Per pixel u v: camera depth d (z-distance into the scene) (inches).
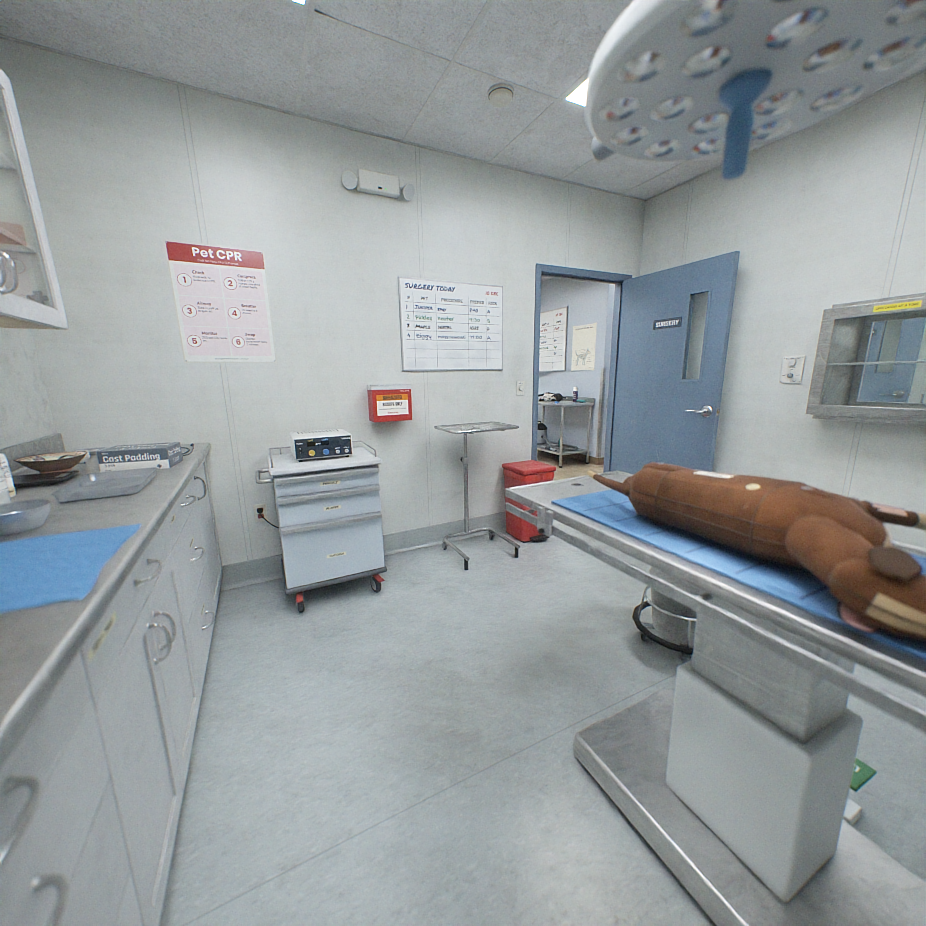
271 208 89.31
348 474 85.86
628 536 41.20
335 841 45.29
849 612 26.76
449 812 47.95
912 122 81.89
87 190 76.34
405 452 113.59
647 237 135.68
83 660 27.46
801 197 98.32
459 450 121.12
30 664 21.14
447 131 94.59
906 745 56.09
